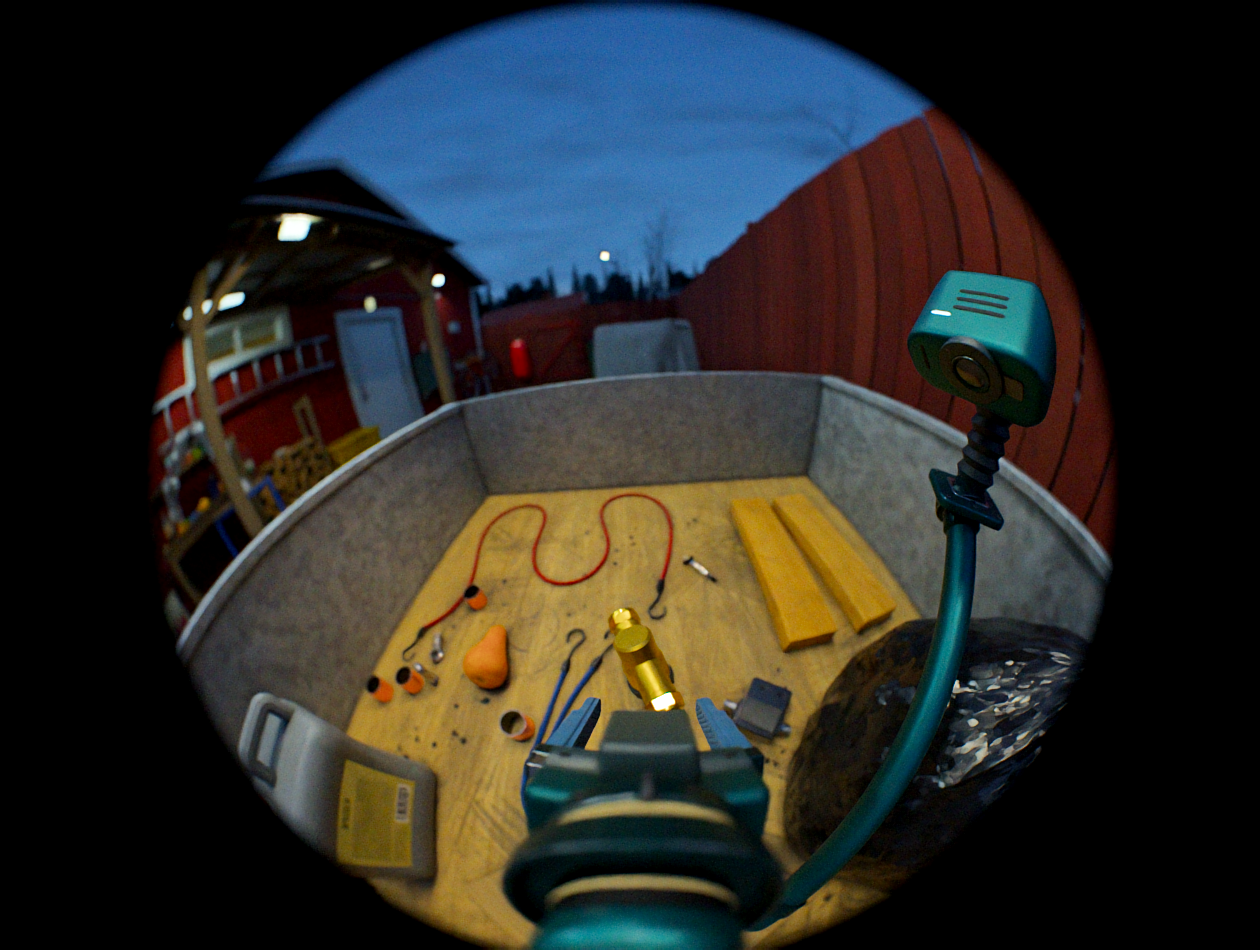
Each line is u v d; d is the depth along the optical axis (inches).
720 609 16.79
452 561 22.40
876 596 13.27
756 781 1.98
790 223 33.12
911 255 13.44
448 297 149.45
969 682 2.30
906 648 5.72
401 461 18.44
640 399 26.79
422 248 55.12
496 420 27.92
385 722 8.59
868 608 12.74
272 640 4.62
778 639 14.05
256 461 36.97
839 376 34.72
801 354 44.72
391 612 15.18
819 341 37.87
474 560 22.52
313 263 29.42
